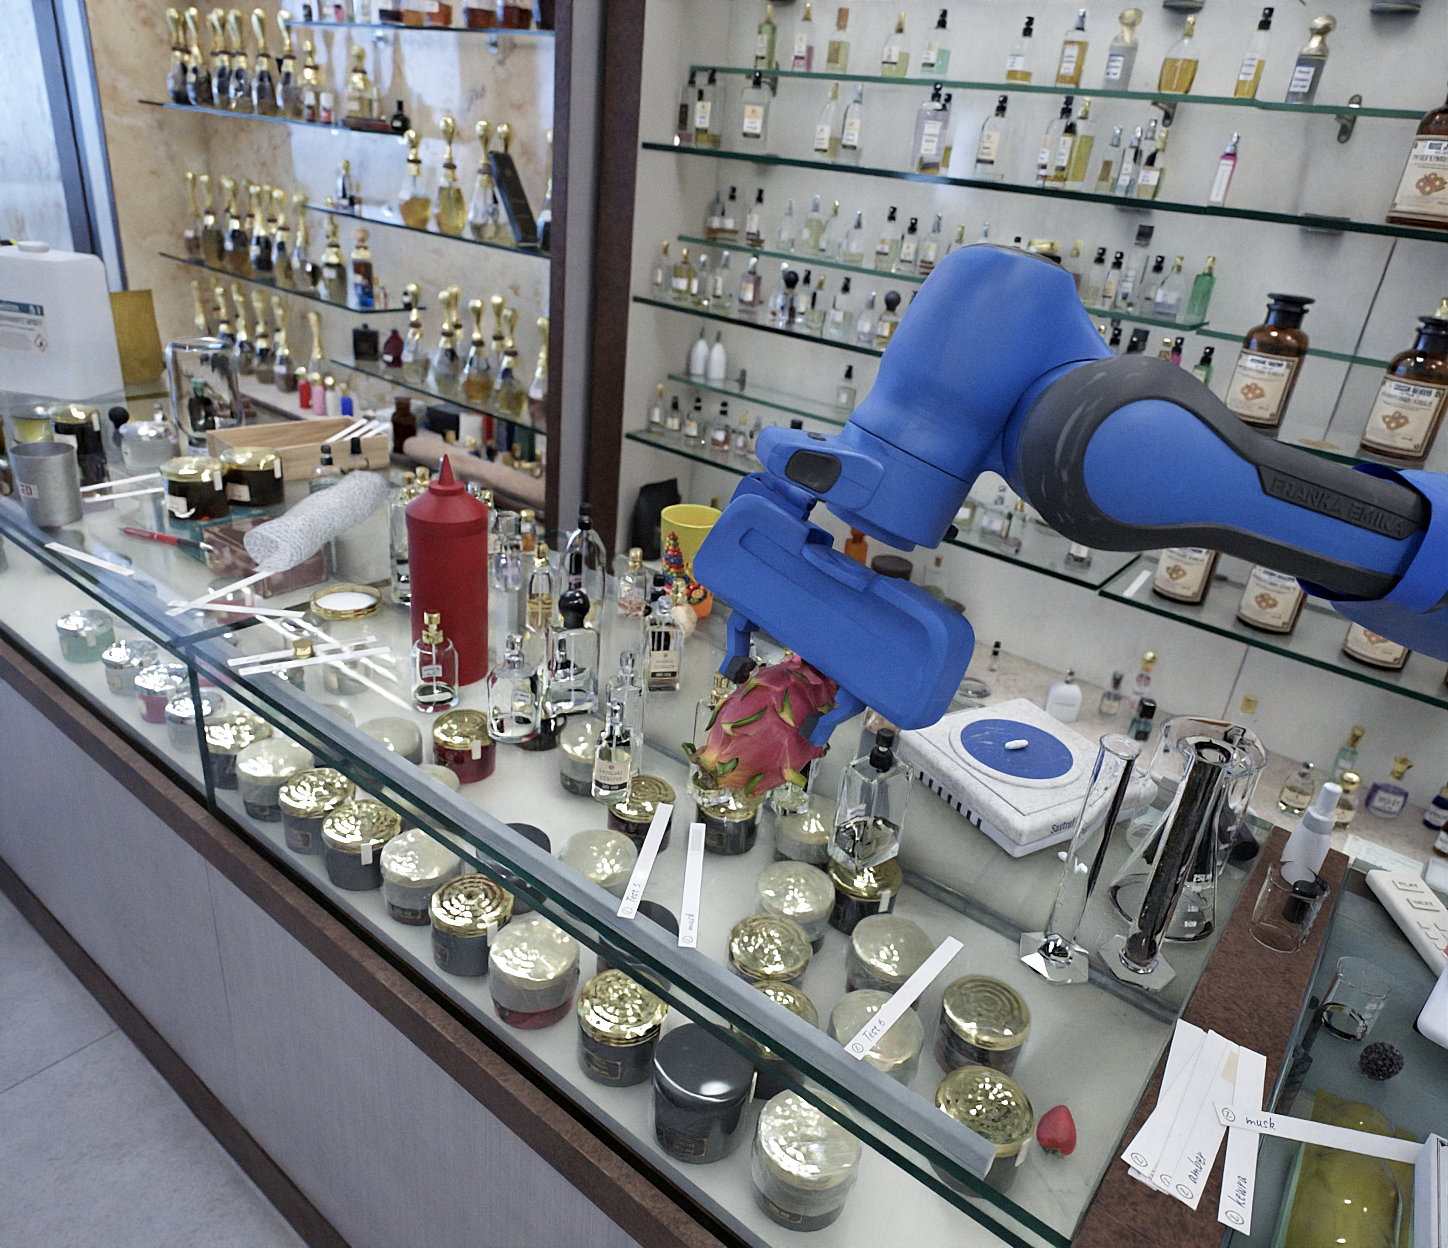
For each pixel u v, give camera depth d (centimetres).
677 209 214.1
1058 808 88.3
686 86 204.1
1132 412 48.8
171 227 339.1
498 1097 89.9
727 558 67.7
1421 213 131.3
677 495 236.9
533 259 260.8
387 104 277.9
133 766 124.7
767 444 59.6
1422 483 53.7
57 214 351.4
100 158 321.2
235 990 126.3
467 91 258.0
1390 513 51.6
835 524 227.7
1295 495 50.7
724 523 68.0
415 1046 98.7
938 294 57.4
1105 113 170.1
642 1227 81.1
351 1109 113.8
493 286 272.9
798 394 223.8
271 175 320.8
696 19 200.2
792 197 210.7
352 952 100.9
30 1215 136.0
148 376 198.8
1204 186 164.3
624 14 191.9
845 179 202.3
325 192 306.2
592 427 228.9
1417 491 52.9
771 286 220.1
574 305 217.8
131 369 195.6
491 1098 90.8
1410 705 167.6
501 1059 91.2
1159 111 165.2
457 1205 103.5
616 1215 83.1
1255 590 156.8
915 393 58.0
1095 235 176.6
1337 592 55.2
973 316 56.3
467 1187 100.7
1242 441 49.9
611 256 211.0
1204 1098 66.2
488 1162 96.1
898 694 60.4
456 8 252.2
